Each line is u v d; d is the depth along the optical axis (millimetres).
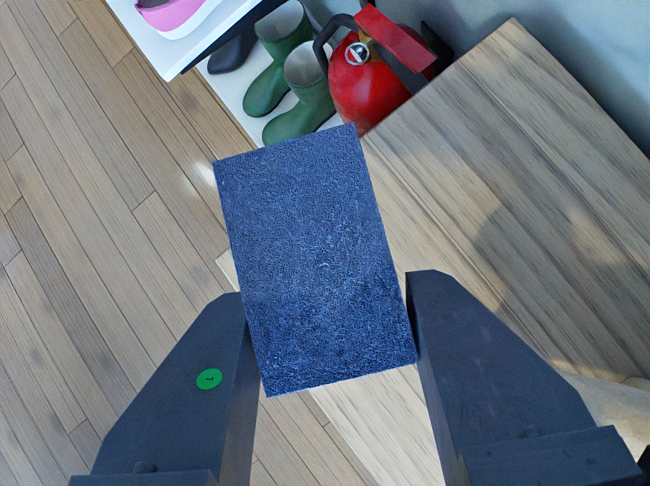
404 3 647
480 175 354
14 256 1541
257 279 143
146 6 562
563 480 80
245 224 146
